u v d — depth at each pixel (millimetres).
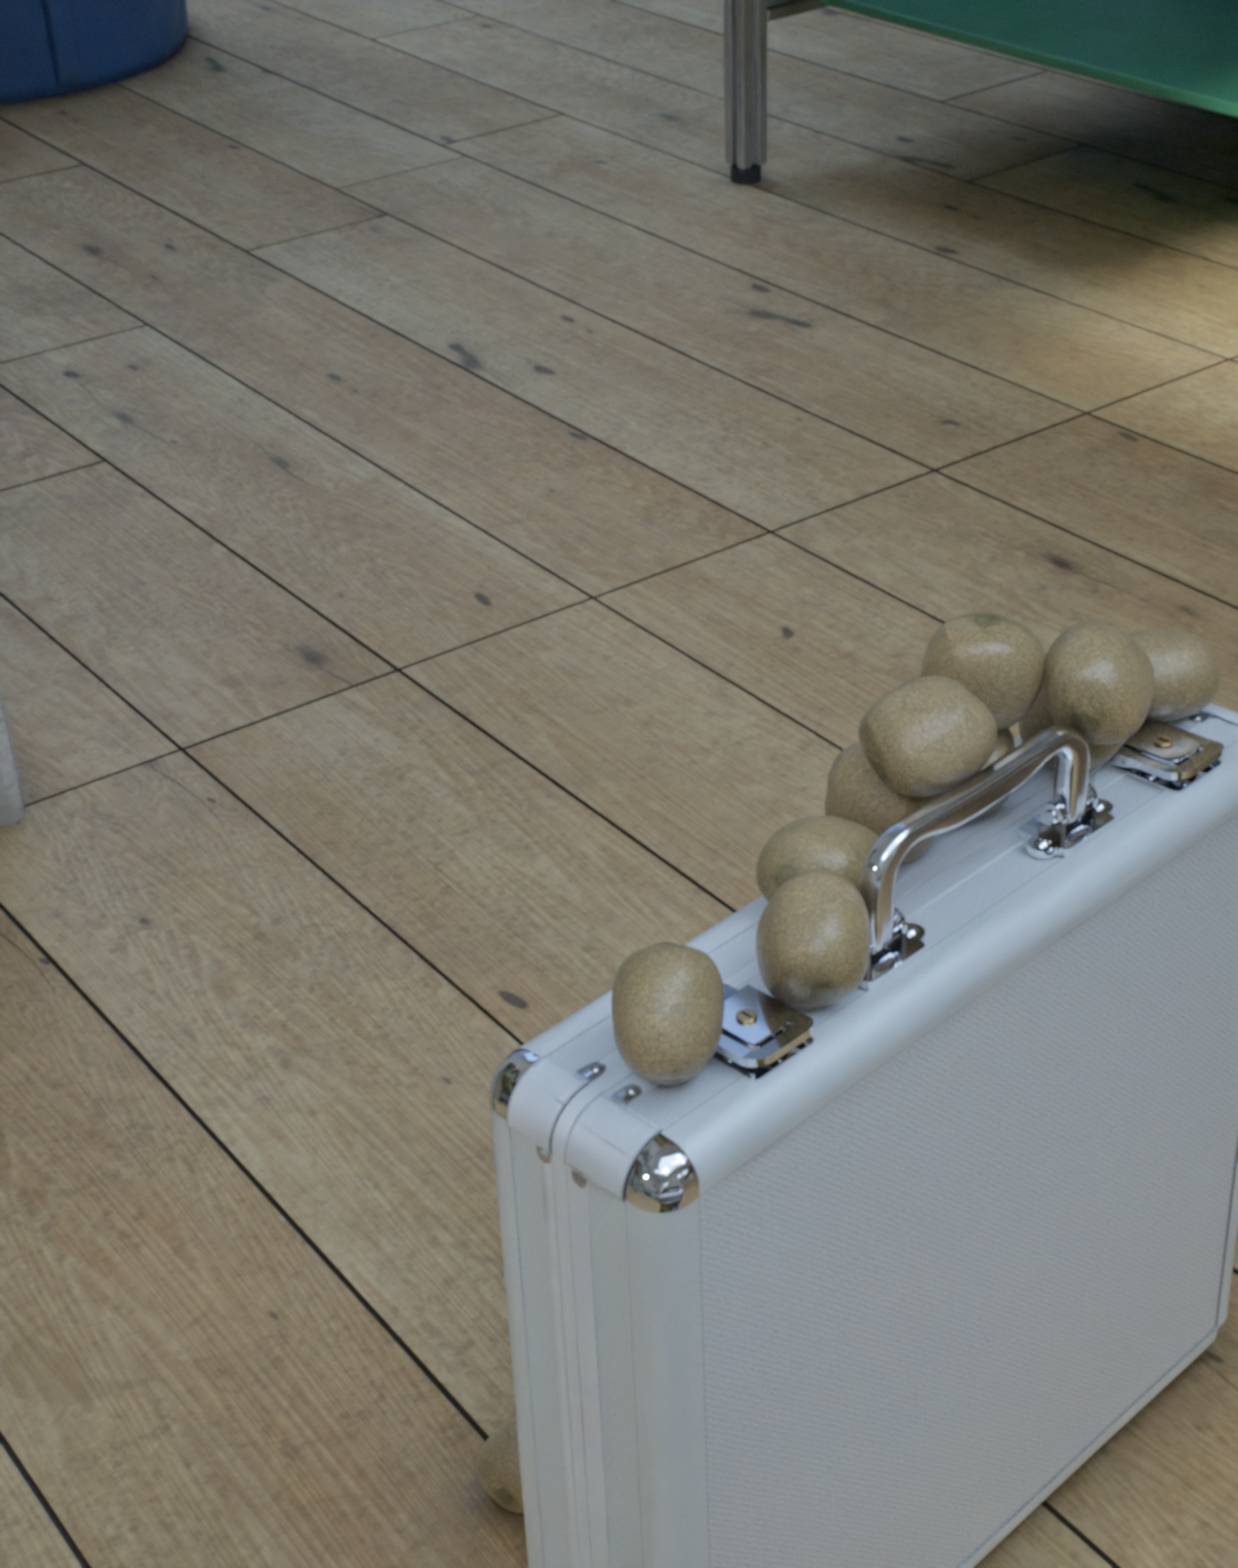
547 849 1632
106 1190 1353
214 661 1881
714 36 3375
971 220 2683
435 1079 1423
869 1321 932
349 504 2119
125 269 2658
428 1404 1206
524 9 3541
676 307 2497
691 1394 853
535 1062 845
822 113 3049
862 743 904
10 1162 1378
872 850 866
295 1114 1402
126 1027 1480
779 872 891
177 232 2758
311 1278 1285
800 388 2300
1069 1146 1003
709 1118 816
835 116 3035
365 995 1497
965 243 2621
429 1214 1323
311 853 1640
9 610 1968
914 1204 924
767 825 1646
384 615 1936
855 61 3237
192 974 1525
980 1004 902
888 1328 946
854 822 910
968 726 886
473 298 2544
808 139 2960
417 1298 1268
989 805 897
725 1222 829
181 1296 1279
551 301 2528
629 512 2083
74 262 2682
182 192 2879
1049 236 2626
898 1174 906
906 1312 952
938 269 2557
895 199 2756
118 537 2079
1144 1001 1002
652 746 1742
